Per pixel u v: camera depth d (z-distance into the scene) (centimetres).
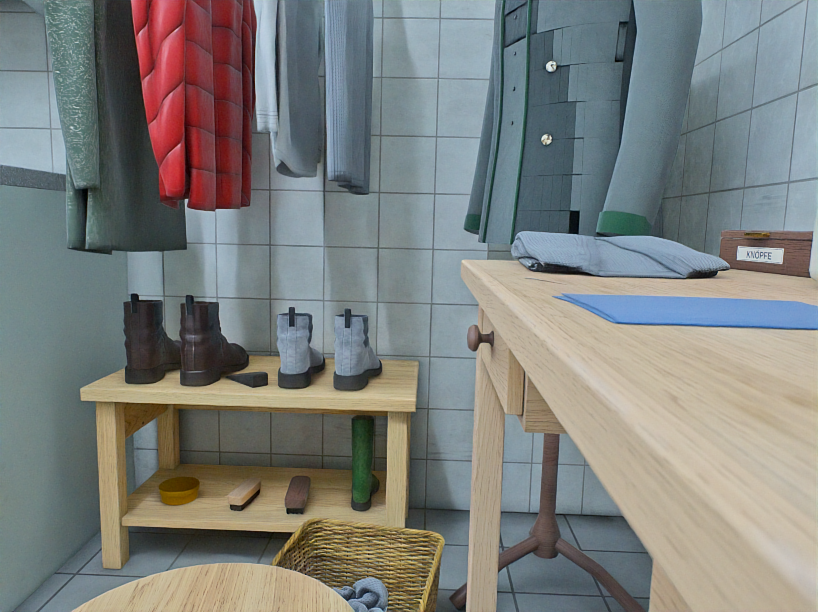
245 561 148.5
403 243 168.8
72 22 111.1
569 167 110.6
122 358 170.6
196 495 154.4
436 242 168.5
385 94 163.8
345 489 162.3
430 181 166.4
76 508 149.9
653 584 22.3
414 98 163.7
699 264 66.7
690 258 67.8
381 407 133.6
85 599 132.1
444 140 164.8
